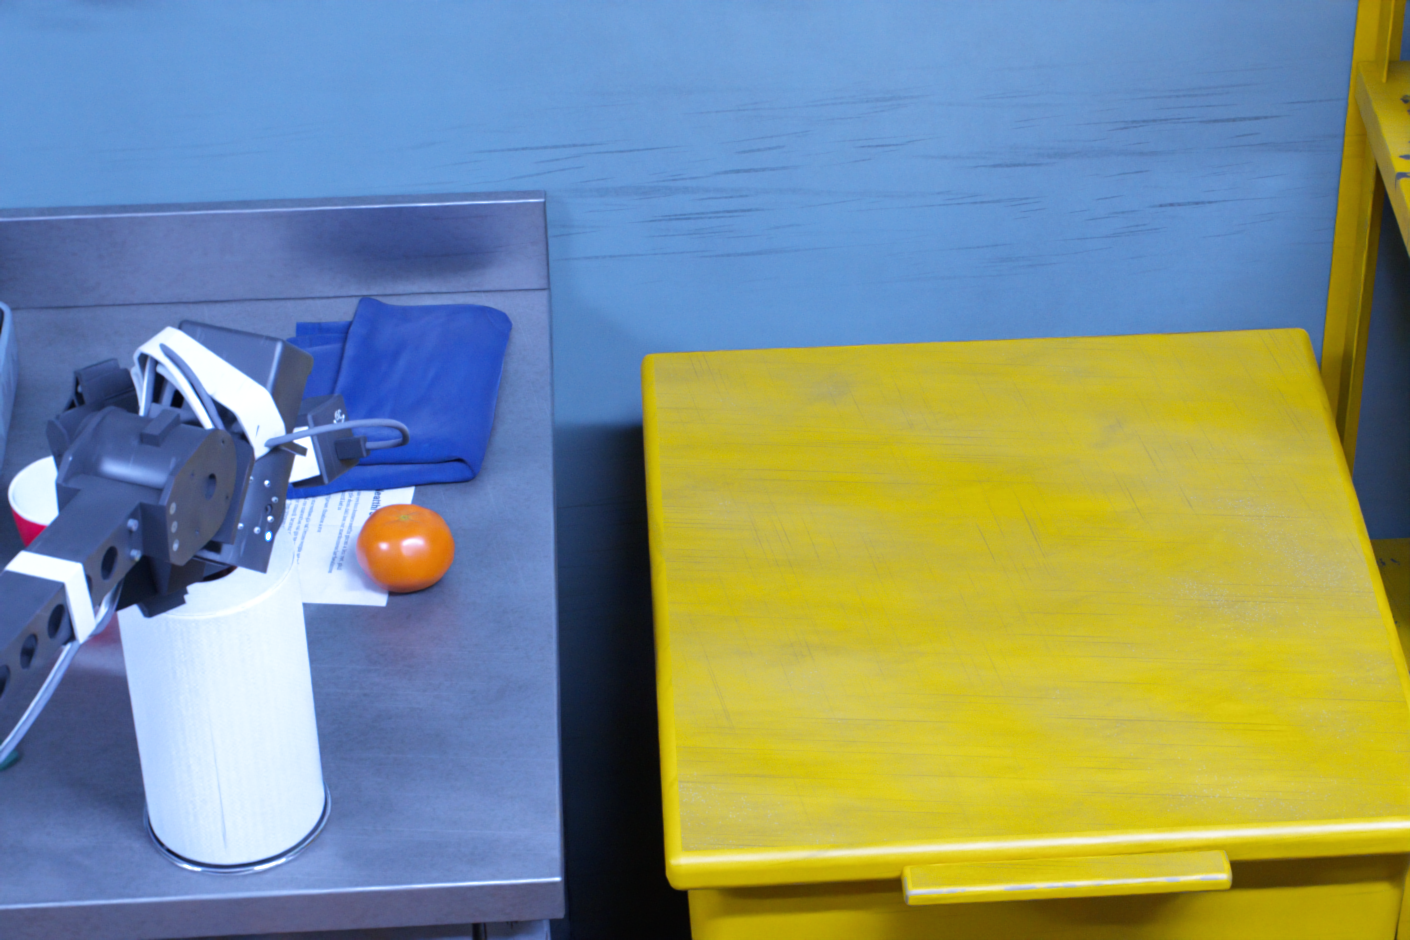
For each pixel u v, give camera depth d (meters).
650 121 2.682
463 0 2.606
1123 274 2.805
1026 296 2.809
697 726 2.320
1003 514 2.494
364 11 2.604
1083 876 2.233
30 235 2.676
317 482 2.046
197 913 2.243
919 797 2.272
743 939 2.305
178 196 2.686
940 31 2.656
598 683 3.013
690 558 2.451
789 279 2.780
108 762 2.329
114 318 2.708
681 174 2.713
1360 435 2.923
